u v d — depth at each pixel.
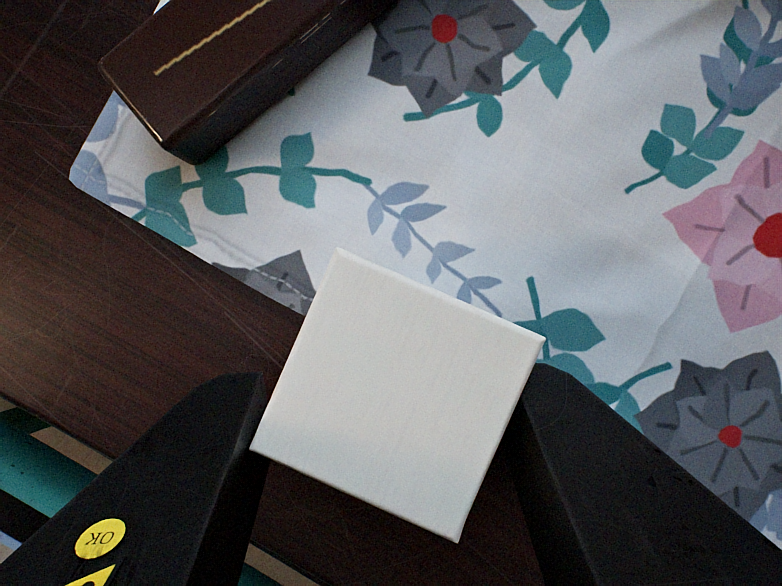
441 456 0.105
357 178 0.143
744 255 0.139
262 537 0.146
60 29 0.146
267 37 0.123
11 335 0.148
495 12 0.141
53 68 0.146
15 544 0.140
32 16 0.146
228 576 0.093
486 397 0.105
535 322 0.142
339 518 0.145
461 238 0.142
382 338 0.105
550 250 0.141
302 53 0.129
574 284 0.141
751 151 0.139
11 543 0.139
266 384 0.145
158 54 0.124
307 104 0.143
